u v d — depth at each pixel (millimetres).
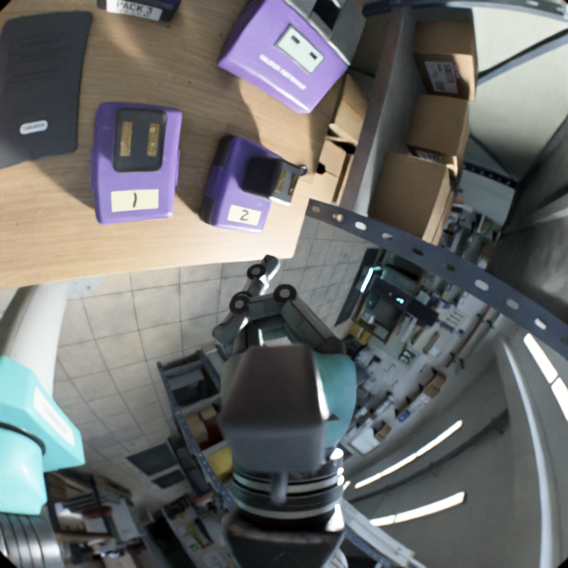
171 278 1097
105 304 855
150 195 138
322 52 138
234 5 95
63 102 67
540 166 315
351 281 2977
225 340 109
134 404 1258
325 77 169
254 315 119
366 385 4373
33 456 87
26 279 103
